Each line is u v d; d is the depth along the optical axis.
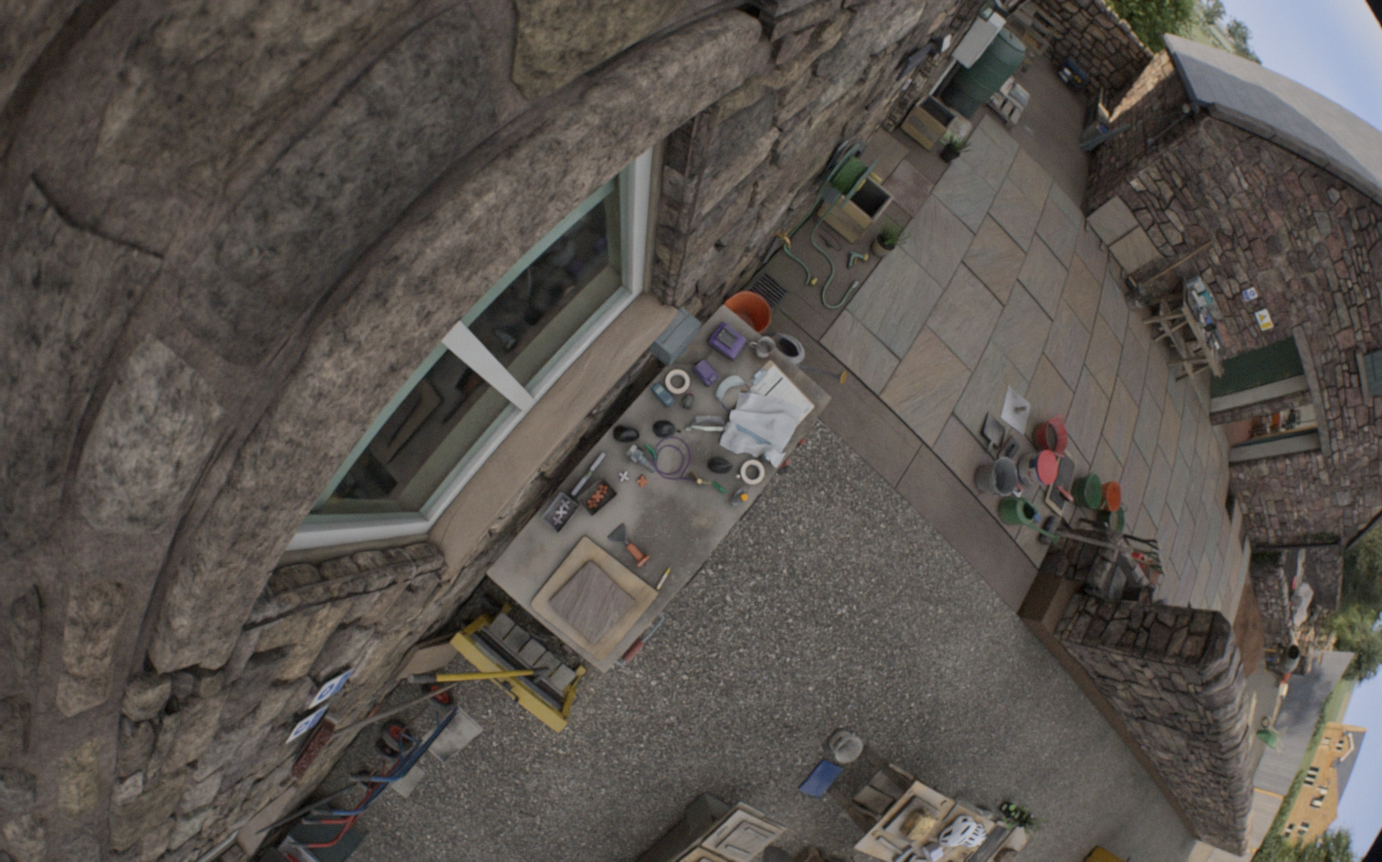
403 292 0.494
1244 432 3.979
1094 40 3.692
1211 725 1.311
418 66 0.281
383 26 0.226
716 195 1.244
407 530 1.396
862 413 3.146
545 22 0.348
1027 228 3.690
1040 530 2.940
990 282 3.488
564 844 2.450
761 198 1.646
